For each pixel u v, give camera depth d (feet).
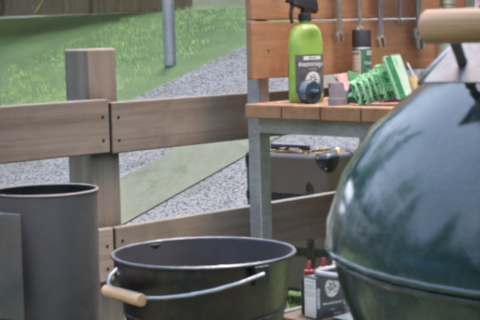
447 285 3.064
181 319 5.635
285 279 5.852
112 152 10.083
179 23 37.187
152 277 5.641
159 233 10.467
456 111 3.294
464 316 3.067
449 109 3.327
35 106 9.532
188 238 6.375
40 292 6.474
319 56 10.394
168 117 10.472
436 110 3.370
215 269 5.554
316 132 10.128
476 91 3.308
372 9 11.413
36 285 6.472
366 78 9.756
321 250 14.823
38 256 6.457
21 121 9.450
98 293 6.695
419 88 3.647
